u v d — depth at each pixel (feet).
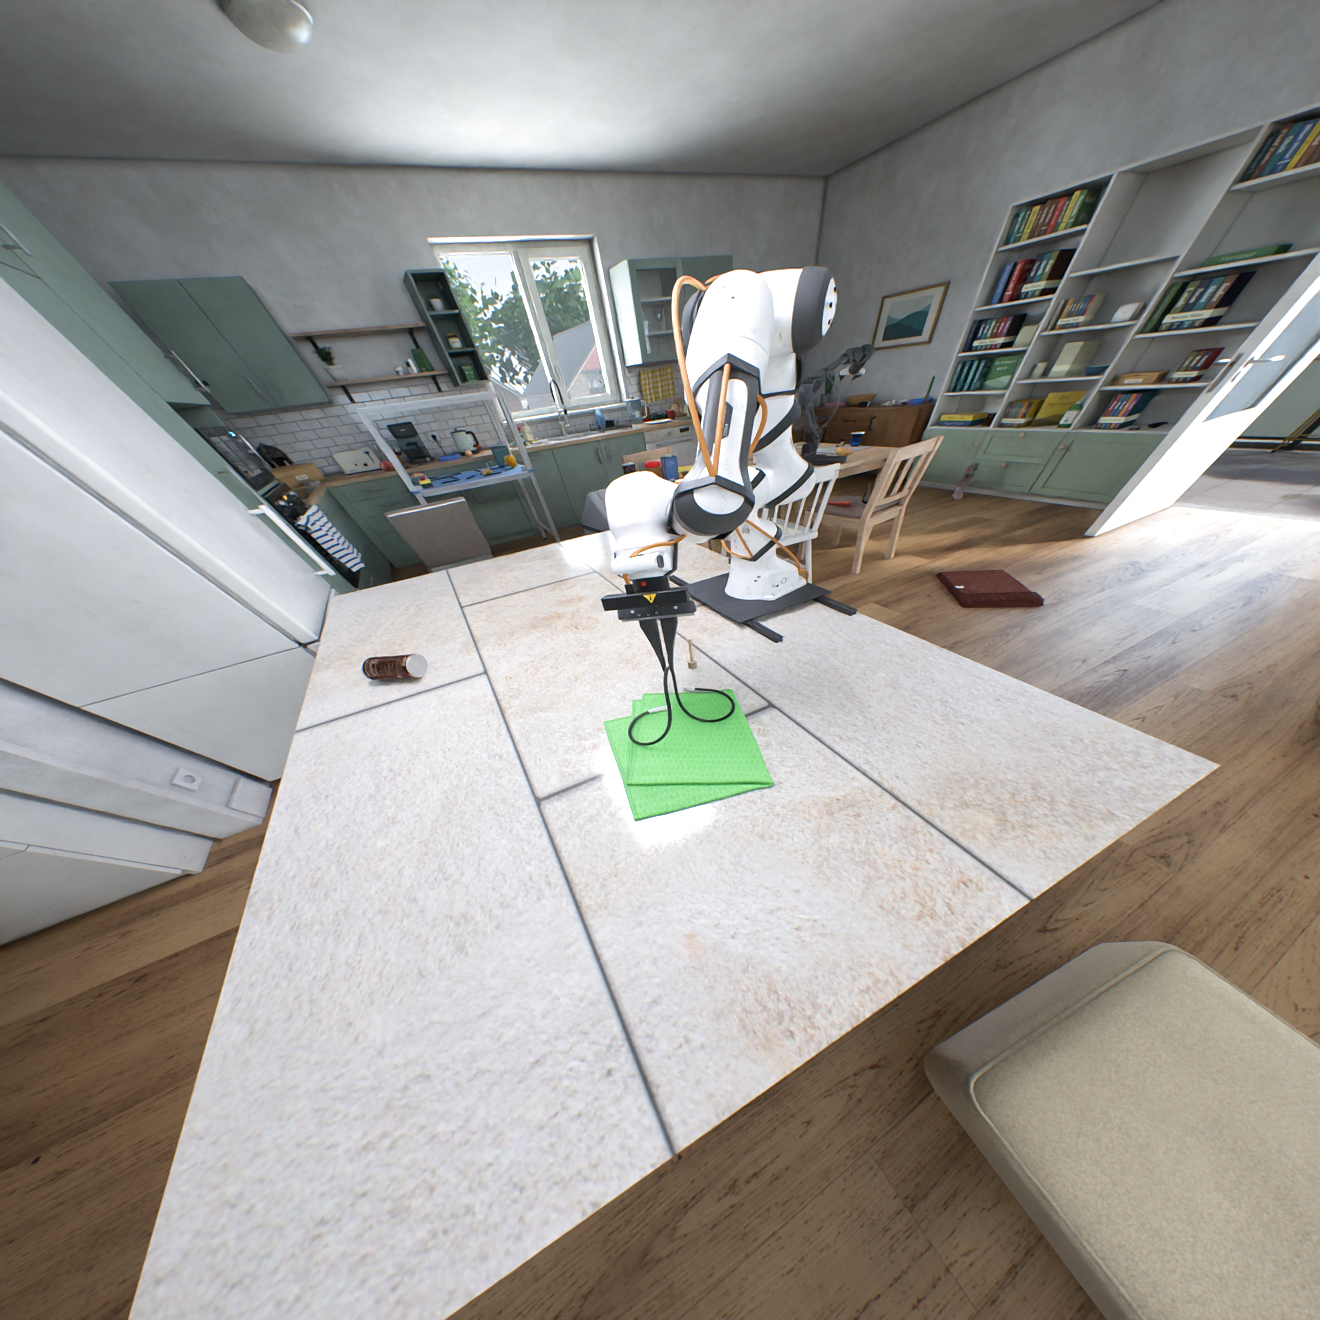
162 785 3.903
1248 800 3.607
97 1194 2.453
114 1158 2.569
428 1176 1.091
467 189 8.392
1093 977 2.095
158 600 3.255
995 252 8.485
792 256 11.842
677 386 12.959
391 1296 0.949
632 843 1.810
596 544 5.246
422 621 3.935
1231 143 6.251
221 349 7.821
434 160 7.799
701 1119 1.120
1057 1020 1.941
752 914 1.523
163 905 3.939
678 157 8.891
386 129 6.767
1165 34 6.386
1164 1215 1.467
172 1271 1.012
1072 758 1.913
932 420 11.143
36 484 2.565
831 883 1.581
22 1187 2.511
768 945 1.436
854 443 8.023
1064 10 6.184
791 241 11.569
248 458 5.865
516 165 8.348
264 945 1.627
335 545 6.311
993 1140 1.697
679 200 9.932
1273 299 6.778
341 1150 1.148
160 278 7.546
